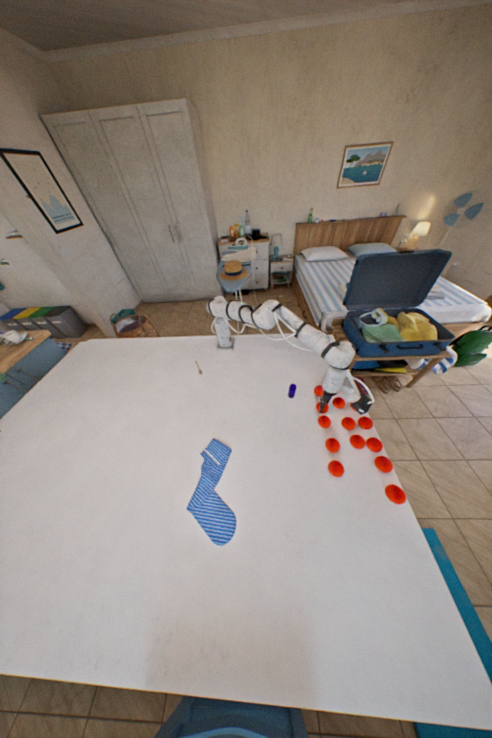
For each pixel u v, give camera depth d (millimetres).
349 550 549
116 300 2708
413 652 430
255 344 1221
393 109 2087
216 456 746
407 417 1578
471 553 1024
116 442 823
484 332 1693
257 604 491
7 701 815
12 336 1159
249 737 454
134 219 2389
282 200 2682
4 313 2618
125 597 515
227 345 1196
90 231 2318
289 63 1884
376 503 619
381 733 720
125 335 1933
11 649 468
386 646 437
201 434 823
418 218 2826
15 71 1628
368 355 1436
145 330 1989
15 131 1613
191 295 3180
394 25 1736
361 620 464
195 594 510
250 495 657
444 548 1044
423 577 505
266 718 536
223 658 440
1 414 1061
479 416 1544
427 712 383
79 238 2168
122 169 2057
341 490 650
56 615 501
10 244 2053
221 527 600
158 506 652
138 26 1630
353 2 1592
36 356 1239
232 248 2335
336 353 591
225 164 2417
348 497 635
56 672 442
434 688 399
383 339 1426
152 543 587
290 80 1956
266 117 2135
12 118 1595
